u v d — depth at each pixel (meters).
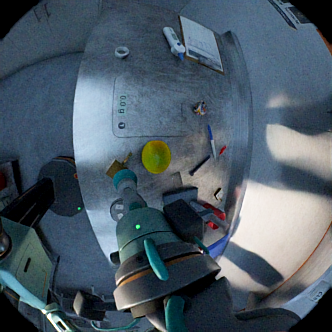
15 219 0.191
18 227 0.137
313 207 0.164
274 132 0.332
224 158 0.478
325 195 0.118
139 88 0.263
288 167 0.288
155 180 0.359
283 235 0.272
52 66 0.556
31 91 0.517
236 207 0.488
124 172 0.140
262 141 0.394
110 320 0.777
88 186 0.277
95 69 0.213
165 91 0.293
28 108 0.560
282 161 0.314
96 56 0.199
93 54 0.193
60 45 0.389
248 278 0.372
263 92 0.329
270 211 0.360
